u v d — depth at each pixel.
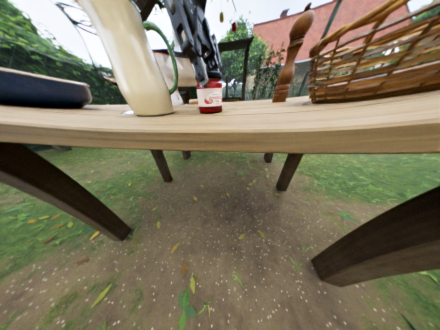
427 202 0.295
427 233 0.297
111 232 0.655
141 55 0.226
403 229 0.322
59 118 0.226
